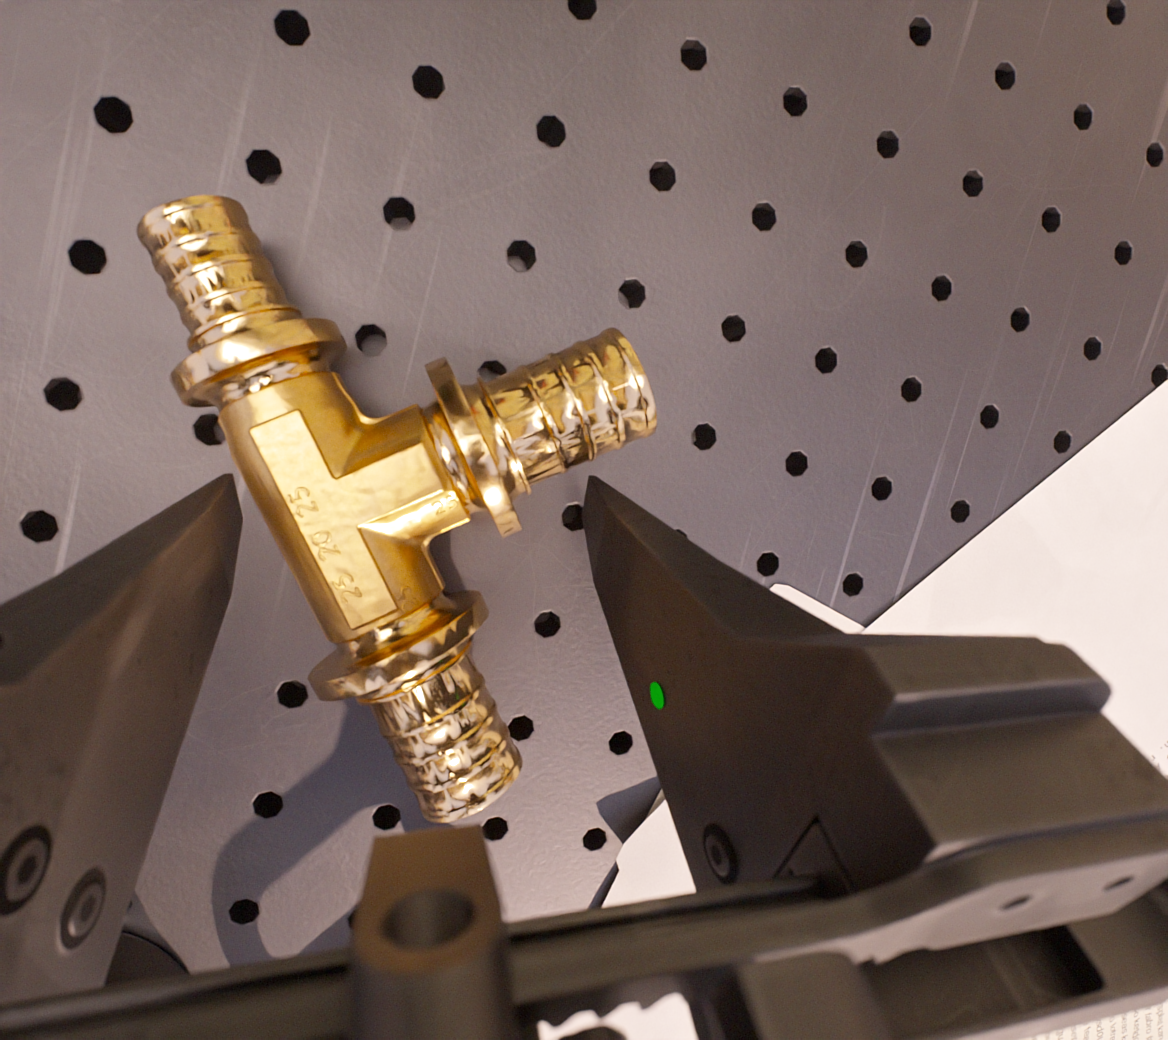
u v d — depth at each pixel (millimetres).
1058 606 178
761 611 88
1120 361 171
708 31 134
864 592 163
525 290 133
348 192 123
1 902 62
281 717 135
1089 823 56
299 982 57
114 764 79
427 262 128
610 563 117
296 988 56
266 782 136
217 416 131
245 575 129
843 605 162
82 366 117
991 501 168
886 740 60
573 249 134
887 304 153
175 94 115
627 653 114
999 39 149
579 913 63
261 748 135
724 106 137
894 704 58
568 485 142
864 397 155
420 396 132
